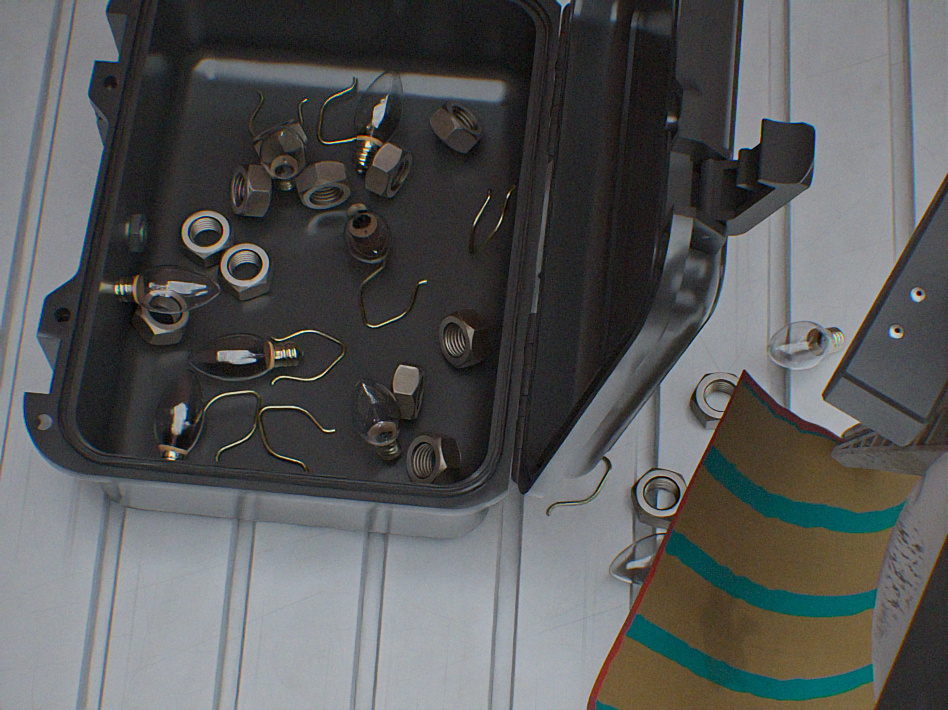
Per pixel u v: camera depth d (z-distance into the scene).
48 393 1.091
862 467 0.879
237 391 1.084
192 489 1.002
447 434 1.075
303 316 1.102
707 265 0.829
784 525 0.929
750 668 0.960
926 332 0.689
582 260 1.027
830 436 0.893
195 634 1.040
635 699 1.003
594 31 1.076
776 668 0.953
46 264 1.120
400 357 1.093
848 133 1.145
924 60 1.162
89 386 1.031
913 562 0.518
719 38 0.868
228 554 1.056
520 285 1.033
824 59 1.163
